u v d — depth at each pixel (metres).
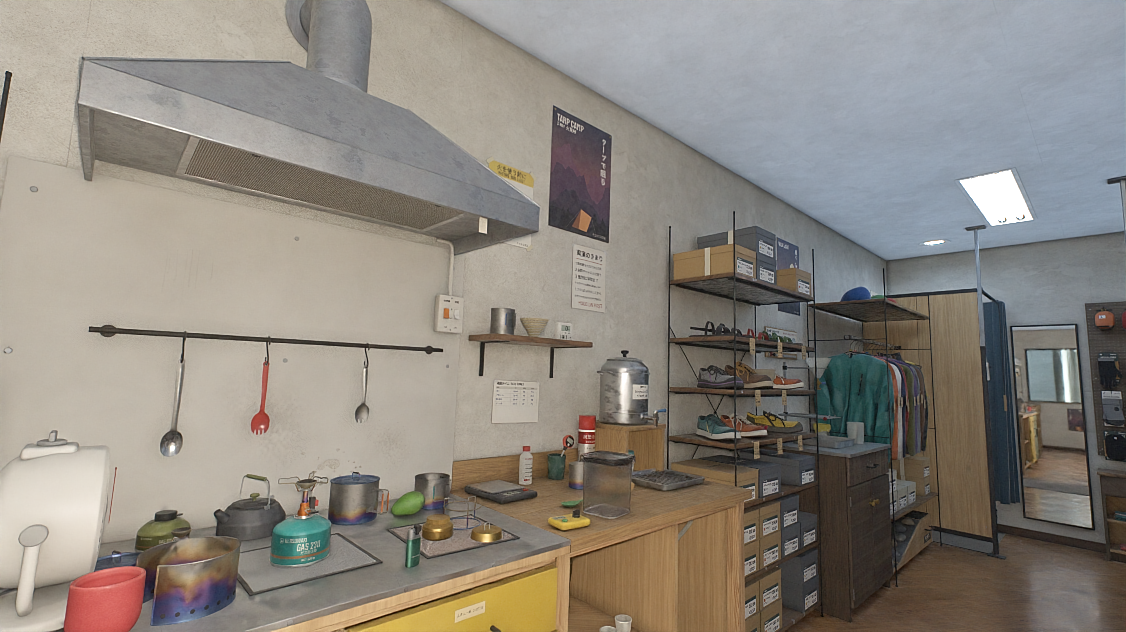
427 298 1.608
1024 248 4.385
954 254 4.744
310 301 1.370
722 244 2.568
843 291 4.245
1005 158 2.769
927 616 2.702
